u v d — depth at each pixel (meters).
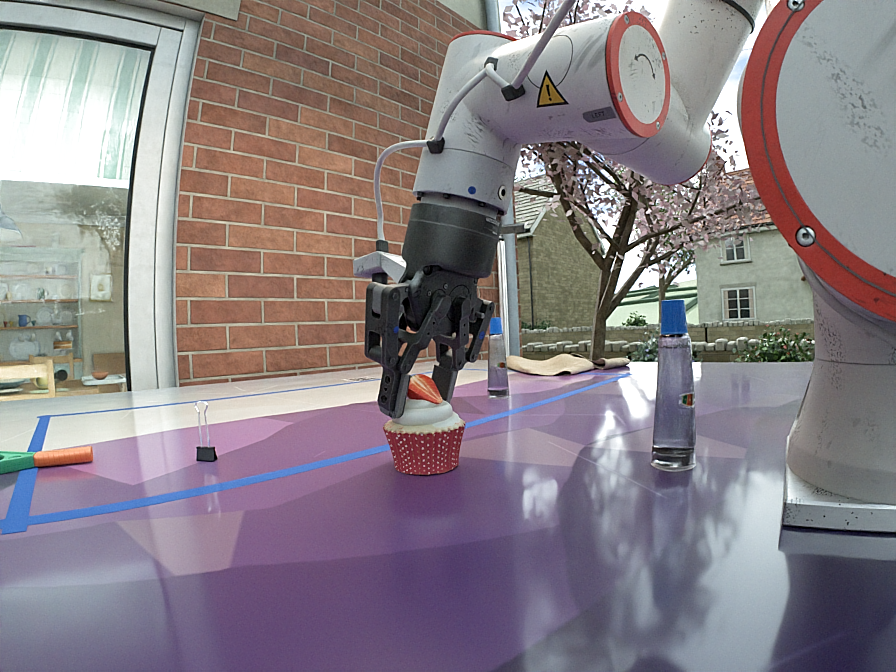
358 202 1.489
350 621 0.148
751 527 0.193
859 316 0.156
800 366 0.803
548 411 0.568
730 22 0.241
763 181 0.105
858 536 0.154
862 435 0.169
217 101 1.096
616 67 0.205
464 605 0.160
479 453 0.390
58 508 0.215
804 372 0.713
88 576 0.149
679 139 0.286
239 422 0.538
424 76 1.741
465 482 0.314
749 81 0.104
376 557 0.203
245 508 0.259
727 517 0.211
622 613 0.144
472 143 0.300
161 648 0.115
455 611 0.156
